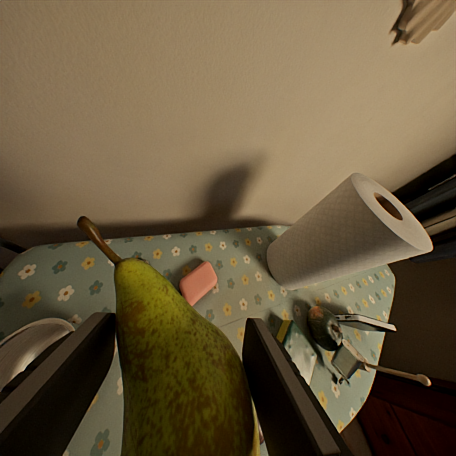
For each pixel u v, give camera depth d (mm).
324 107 272
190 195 372
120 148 238
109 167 258
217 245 342
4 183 235
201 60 180
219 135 263
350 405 260
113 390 186
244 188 406
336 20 182
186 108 216
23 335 156
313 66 215
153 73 178
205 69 187
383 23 196
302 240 255
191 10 148
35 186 252
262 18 165
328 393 258
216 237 353
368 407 903
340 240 198
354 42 204
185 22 153
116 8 137
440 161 594
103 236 417
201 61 180
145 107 203
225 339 60
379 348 337
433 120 380
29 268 220
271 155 333
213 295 282
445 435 639
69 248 250
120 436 170
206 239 341
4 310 192
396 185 682
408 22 191
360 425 981
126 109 199
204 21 156
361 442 936
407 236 157
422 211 639
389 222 162
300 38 187
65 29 139
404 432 761
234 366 51
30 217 301
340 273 226
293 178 427
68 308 211
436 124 396
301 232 260
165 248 300
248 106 236
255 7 157
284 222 695
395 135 389
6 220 292
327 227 212
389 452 818
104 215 351
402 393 833
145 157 261
